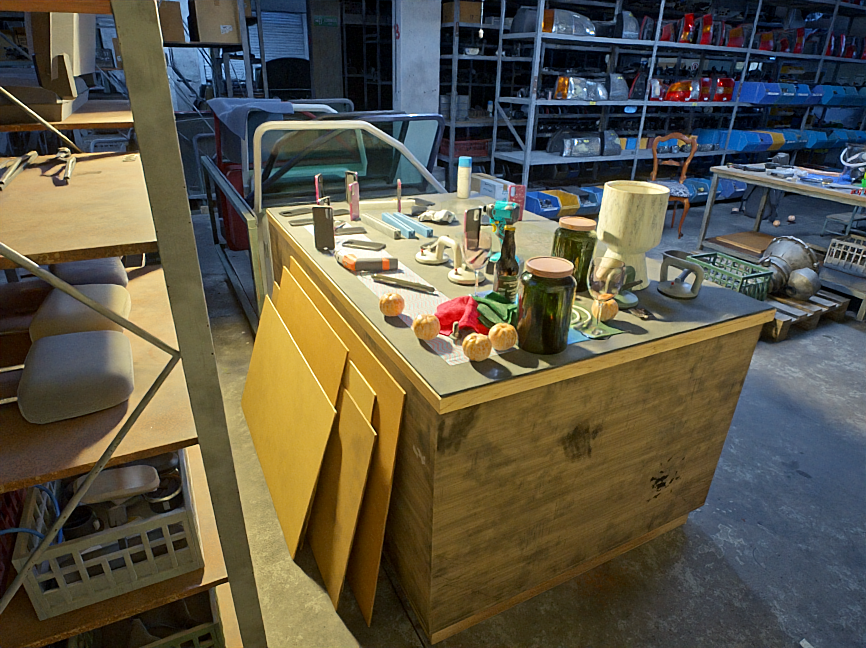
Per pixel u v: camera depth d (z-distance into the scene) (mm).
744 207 6536
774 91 6304
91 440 929
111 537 989
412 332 1343
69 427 960
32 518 1038
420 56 6123
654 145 5464
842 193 3536
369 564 1504
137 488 1197
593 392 1334
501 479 1304
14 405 1016
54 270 1439
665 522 1807
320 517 1718
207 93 7006
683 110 8108
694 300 1581
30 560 862
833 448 2335
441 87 10833
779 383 2829
